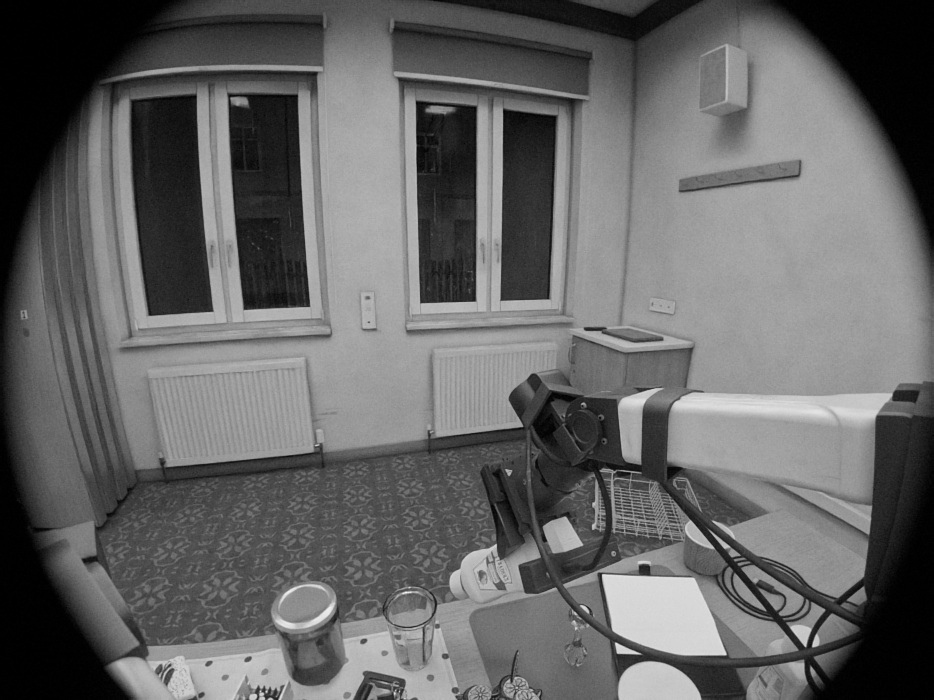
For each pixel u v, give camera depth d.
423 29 2.146
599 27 2.411
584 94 2.536
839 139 1.449
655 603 0.645
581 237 2.798
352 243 2.386
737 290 2.071
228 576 1.651
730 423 0.271
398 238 2.454
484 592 0.543
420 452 2.817
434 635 0.609
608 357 2.438
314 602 0.523
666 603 0.644
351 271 2.423
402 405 2.723
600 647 0.583
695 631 0.588
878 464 0.182
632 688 0.421
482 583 0.546
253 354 2.375
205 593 1.545
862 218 1.422
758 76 1.761
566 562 0.427
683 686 0.417
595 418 0.357
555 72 2.448
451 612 0.655
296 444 2.486
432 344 2.679
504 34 2.320
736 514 2.083
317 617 0.498
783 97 1.661
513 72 2.378
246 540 1.890
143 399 2.243
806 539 0.789
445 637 0.607
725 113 1.918
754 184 1.897
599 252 2.866
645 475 0.326
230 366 2.260
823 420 0.219
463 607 0.666
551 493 0.445
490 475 0.507
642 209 2.722
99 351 1.995
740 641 0.569
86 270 1.883
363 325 2.509
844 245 1.515
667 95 2.366
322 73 2.107
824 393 1.659
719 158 2.077
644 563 0.731
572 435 0.377
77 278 1.797
